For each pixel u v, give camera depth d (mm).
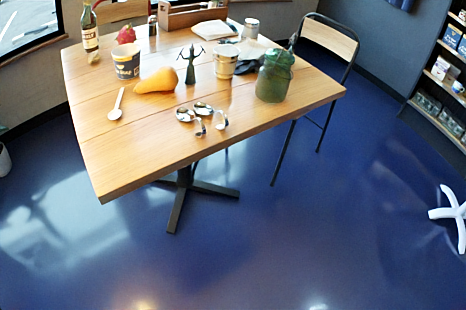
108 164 461
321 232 1254
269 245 1173
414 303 965
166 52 803
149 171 467
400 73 2262
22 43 1025
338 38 1173
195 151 519
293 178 1480
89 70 687
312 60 2680
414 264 1140
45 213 1046
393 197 1478
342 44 1170
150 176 471
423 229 1318
